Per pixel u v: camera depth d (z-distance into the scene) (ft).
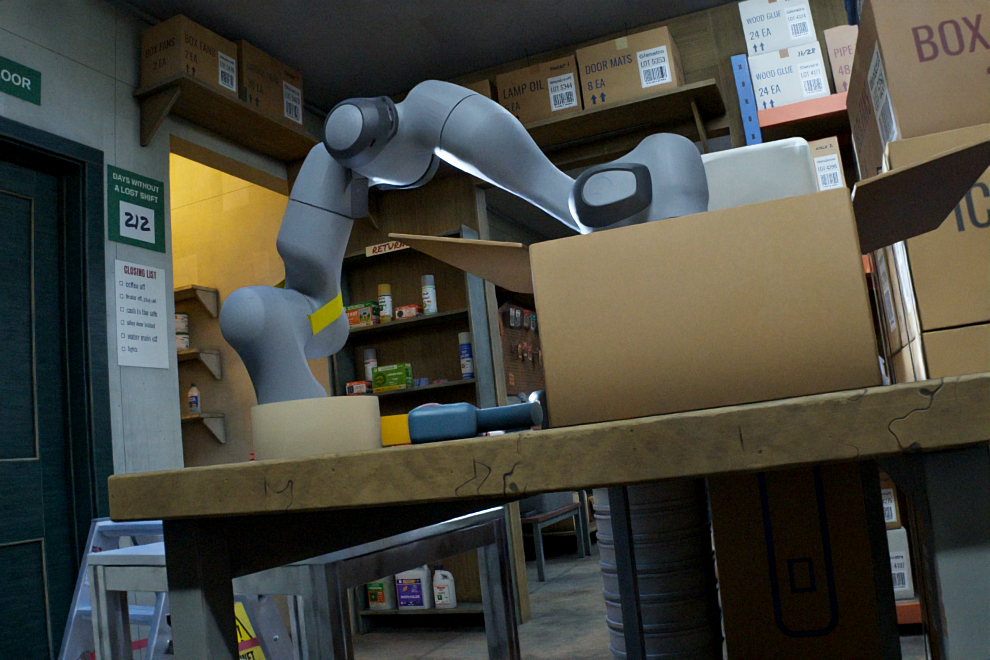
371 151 3.851
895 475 2.663
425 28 12.256
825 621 5.927
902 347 4.769
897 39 4.120
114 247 9.700
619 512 6.312
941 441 1.397
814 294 1.673
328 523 2.747
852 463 5.977
